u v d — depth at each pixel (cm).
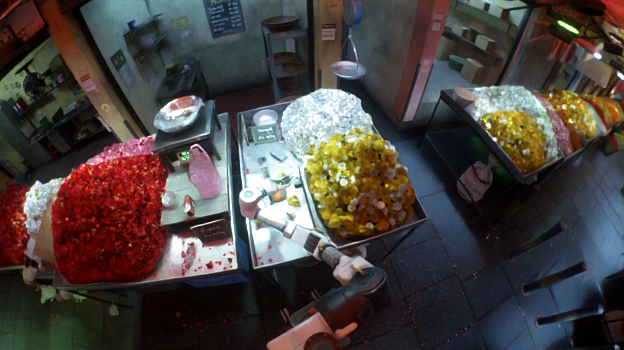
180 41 270.1
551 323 99.3
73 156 322.2
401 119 269.3
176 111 125.6
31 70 196.9
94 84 130.7
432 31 168.4
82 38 102.1
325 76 196.2
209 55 304.5
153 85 235.6
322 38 163.7
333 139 124.5
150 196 114.5
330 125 132.3
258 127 146.4
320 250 78.5
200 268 104.8
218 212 111.1
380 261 183.9
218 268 104.9
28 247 92.4
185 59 296.4
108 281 91.9
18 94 207.5
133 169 113.9
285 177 102.6
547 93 204.3
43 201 97.9
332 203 106.5
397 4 192.1
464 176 206.1
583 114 153.2
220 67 327.3
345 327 44.1
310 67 204.0
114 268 89.9
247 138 152.9
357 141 106.5
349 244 103.3
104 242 87.5
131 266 93.2
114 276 89.2
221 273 100.9
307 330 45.9
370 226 102.7
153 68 236.7
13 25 51.5
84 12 96.6
